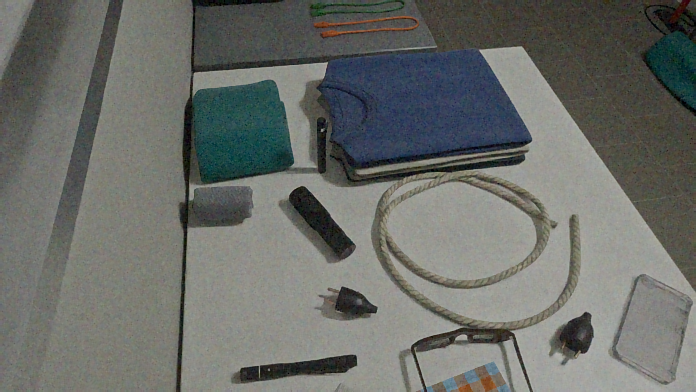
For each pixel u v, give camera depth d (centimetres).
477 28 256.0
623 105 219.3
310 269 69.4
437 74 90.4
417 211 76.9
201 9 112.4
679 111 217.9
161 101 69.7
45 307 19.7
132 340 46.0
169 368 57.4
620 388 60.4
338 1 117.0
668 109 218.5
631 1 278.9
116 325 42.4
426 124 81.6
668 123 212.4
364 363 61.1
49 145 26.1
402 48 105.5
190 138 89.3
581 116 213.5
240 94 86.0
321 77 97.9
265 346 62.0
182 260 70.7
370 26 110.6
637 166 195.1
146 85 62.4
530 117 92.4
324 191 78.8
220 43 104.1
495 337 62.2
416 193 78.8
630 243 74.4
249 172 78.5
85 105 26.4
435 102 85.6
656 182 189.8
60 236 21.7
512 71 101.5
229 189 71.5
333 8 114.9
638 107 218.7
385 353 62.0
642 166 195.2
